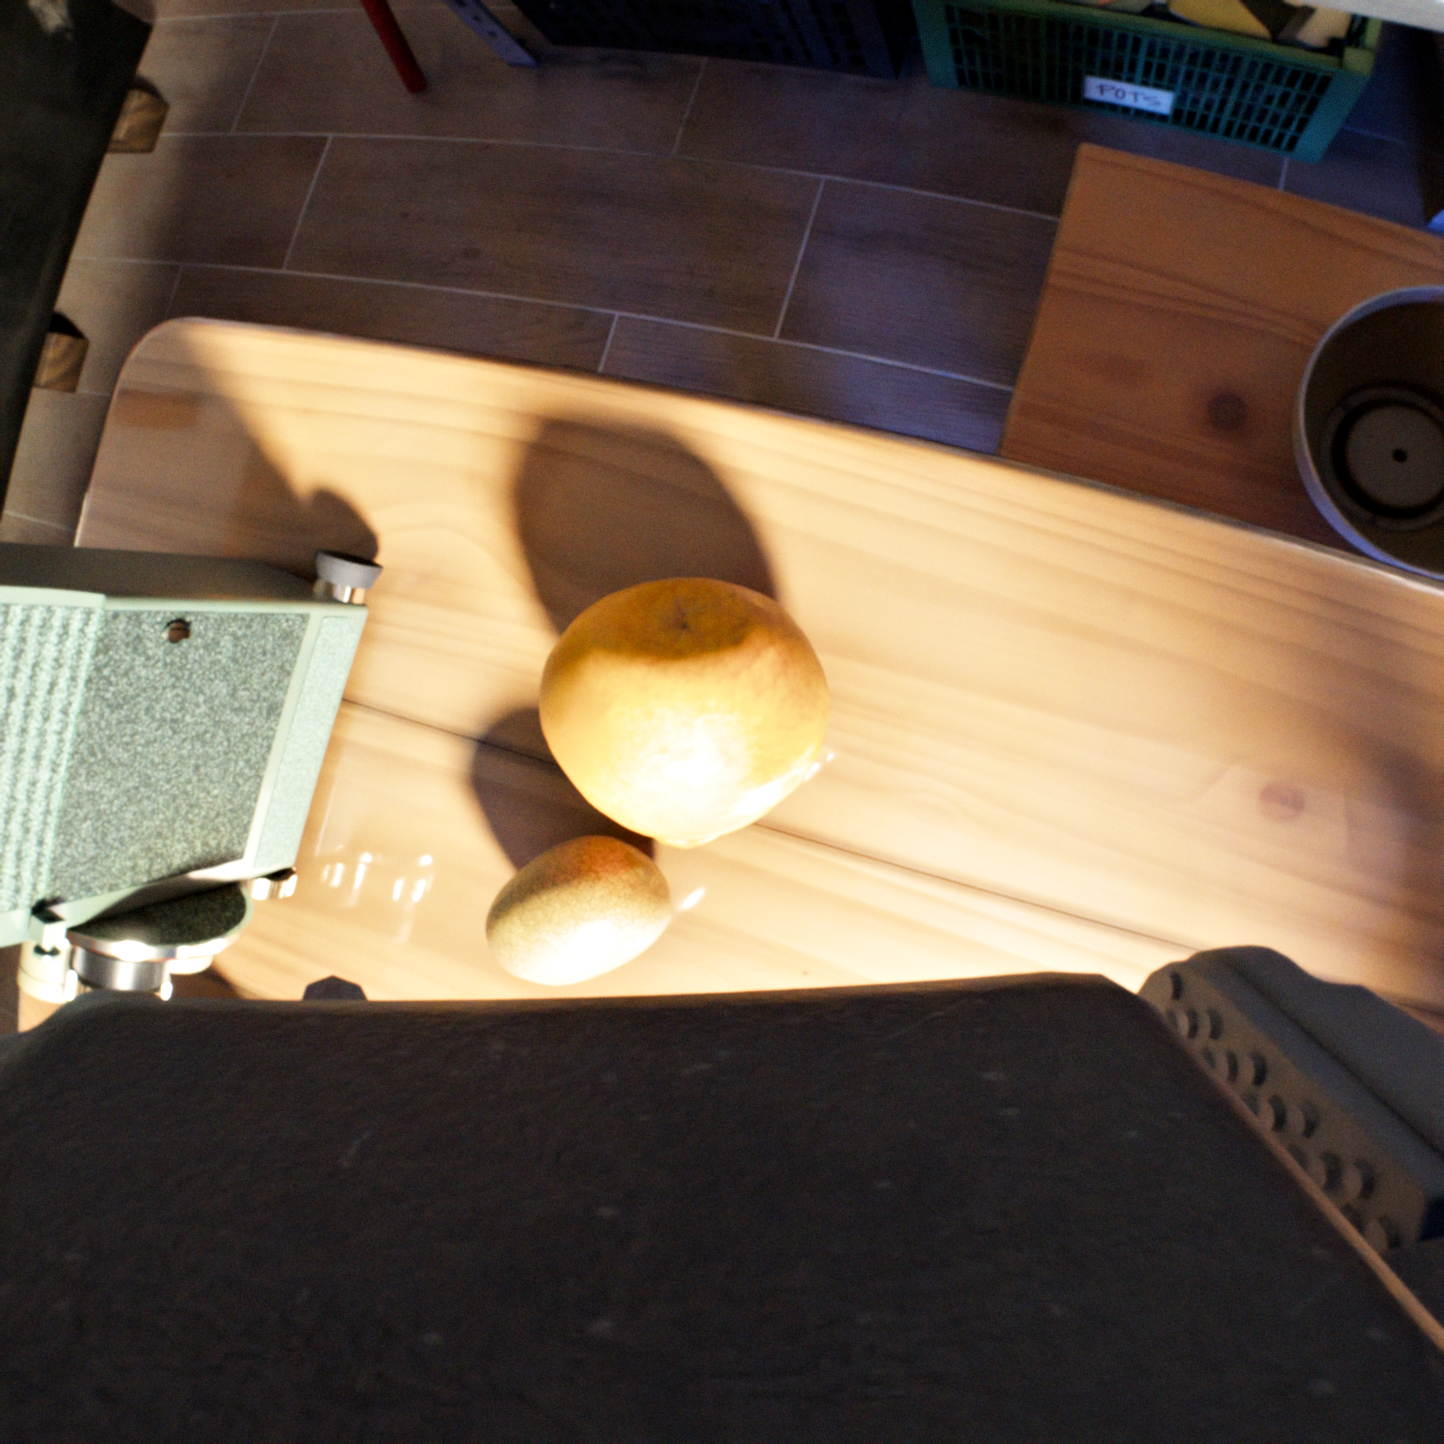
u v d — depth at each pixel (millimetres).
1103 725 287
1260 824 279
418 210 1139
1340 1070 69
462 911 342
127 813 268
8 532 1341
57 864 250
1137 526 280
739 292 1060
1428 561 514
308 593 316
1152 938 289
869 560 299
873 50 932
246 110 1187
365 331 1169
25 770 233
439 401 327
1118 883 290
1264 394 572
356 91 1146
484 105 1107
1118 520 281
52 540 1318
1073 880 293
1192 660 280
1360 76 712
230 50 1187
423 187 1135
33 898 248
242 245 1203
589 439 316
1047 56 861
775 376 1060
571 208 1094
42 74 1030
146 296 1247
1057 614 288
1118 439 597
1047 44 872
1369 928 273
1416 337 502
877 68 972
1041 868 295
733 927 319
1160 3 775
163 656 259
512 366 321
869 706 303
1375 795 270
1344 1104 65
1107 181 579
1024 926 298
